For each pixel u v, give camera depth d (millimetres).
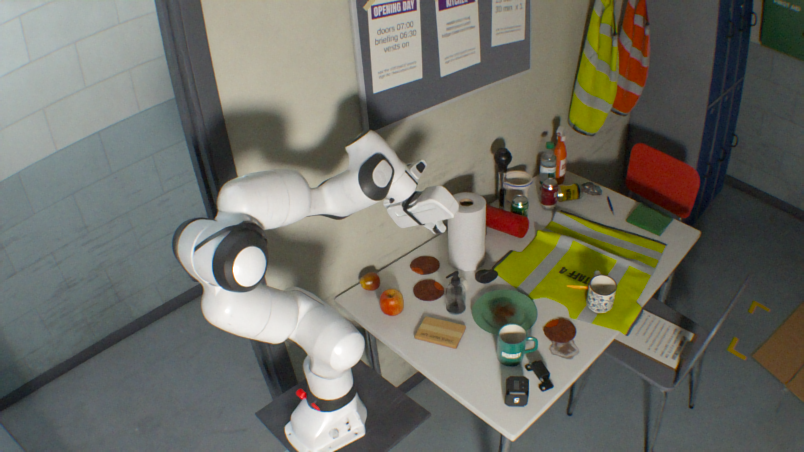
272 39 1229
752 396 2019
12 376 2202
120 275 2514
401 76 1536
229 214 916
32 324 2219
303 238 1568
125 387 2372
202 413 2248
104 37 1974
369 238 1759
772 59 2765
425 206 1286
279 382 1739
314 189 1197
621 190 3042
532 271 1775
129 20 2021
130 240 2486
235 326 950
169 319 2770
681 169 2175
